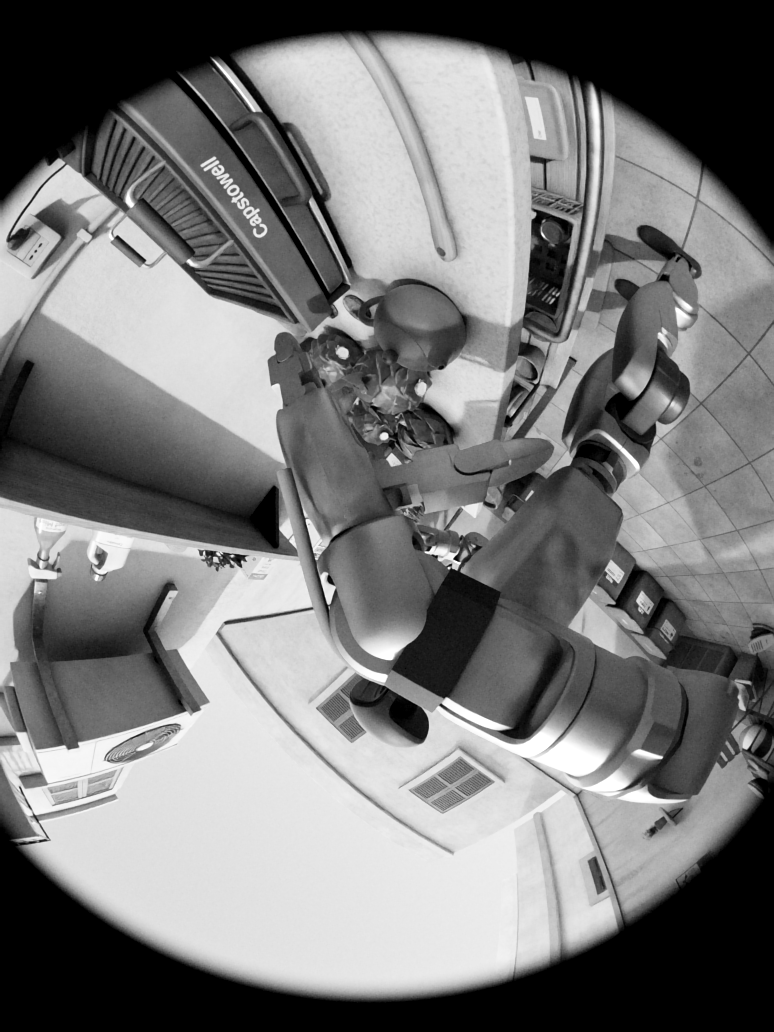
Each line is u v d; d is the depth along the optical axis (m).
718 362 0.333
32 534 0.344
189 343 0.452
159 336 0.390
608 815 0.976
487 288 0.168
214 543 0.649
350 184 0.125
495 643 0.091
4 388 0.167
